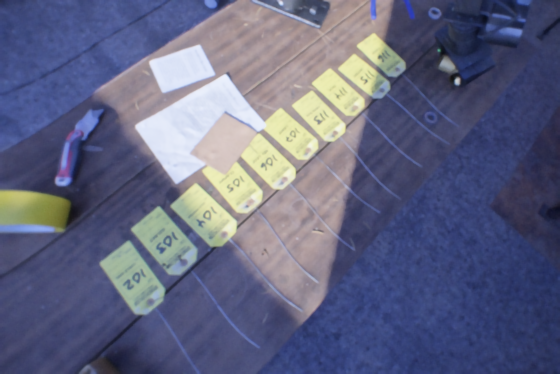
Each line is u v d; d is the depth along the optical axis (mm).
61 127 626
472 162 1680
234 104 692
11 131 1432
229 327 545
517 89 1893
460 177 1640
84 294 532
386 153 698
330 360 1281
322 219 630
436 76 789
